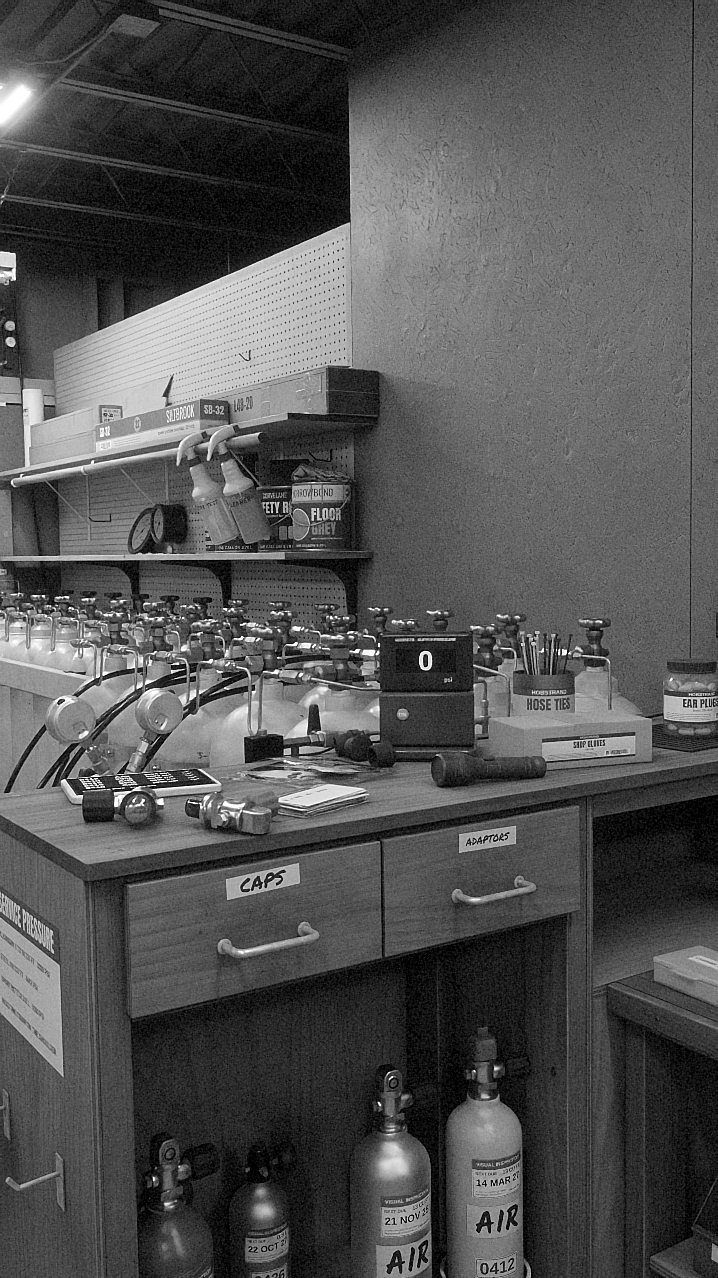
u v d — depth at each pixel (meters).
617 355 2.536
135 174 5.517
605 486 2.586
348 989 1.931
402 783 1.649
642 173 2.452
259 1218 1.724
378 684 2.967
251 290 3.837
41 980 1.393
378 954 1.457
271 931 1.371
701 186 2.330
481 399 2.916
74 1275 1.353
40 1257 1.456
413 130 3.085
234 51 4.125
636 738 1.770
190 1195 1.679
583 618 2.412
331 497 3.299
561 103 2.635
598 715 1.822
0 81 3.318
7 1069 1.530
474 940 1.892
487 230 2.864
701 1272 1.677
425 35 3.022
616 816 2.249
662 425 2.444
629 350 2.507
